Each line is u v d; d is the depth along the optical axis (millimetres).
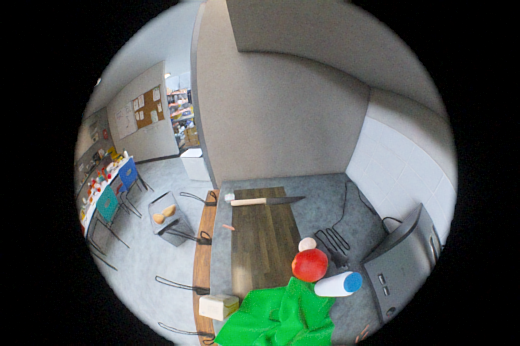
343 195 396
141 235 813
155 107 1526
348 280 91
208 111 285
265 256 236
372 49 51
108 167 709
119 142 1532
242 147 376
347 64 166
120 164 854
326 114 334
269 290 162
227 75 231
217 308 78
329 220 313
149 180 1680
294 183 450
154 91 1293
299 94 289
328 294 109
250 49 181
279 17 55
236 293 158
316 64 226
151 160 2257
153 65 875
